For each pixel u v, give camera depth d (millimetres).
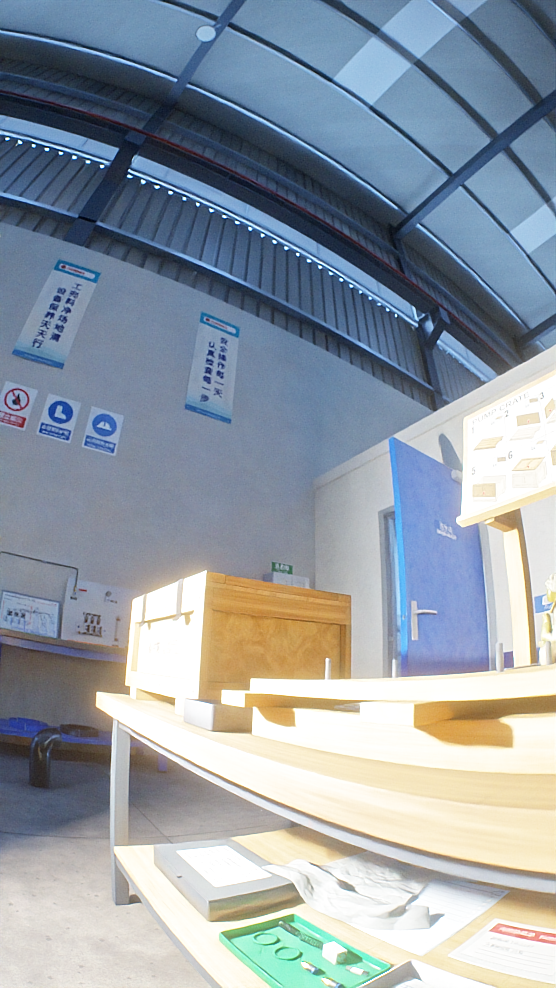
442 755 305
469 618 2412
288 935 488
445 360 8017
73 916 648
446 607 2293
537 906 435
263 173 6863
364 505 3892
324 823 342
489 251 9264
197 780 2273
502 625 2442
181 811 1659
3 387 3090
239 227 5770
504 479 815
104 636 2929
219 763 446
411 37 4539
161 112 5700
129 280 4126
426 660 2065
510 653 1885
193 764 588
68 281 3699
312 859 843
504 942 356
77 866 933
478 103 5635
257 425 4451
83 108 4912
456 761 292
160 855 739
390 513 3593
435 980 287
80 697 2755
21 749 2271
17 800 1369
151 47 4894
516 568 830
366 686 377
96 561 3154
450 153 6949
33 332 3358
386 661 3193
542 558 2313
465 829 193
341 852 881
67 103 4792
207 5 4127
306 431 4818
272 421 4583
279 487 4355
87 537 3171
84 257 3894
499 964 303
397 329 7264
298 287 6046
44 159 4168
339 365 5577
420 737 331
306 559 4263
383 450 3791
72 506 3174
